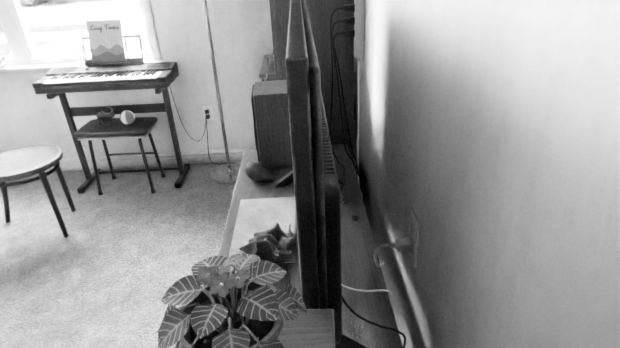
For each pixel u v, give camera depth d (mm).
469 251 604
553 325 402
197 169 3134
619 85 303
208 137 3137
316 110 499
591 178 337
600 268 333
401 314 1098
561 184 377
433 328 809
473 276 595
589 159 339
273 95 1451
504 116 477
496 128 499
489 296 544
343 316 933
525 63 427
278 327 443
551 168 392
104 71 2670
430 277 811
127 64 2744
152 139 2885
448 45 645
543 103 399
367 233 1200
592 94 331
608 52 312
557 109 377
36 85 2531
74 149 3135
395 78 1020
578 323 364
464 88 590
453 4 615
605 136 319
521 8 429
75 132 2649
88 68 2700
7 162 2303
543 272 415
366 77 1473
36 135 3072
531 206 430
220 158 3205
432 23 716
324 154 720
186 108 3027
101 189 2847
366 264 1083
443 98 680
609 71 312
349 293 994
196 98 2996
